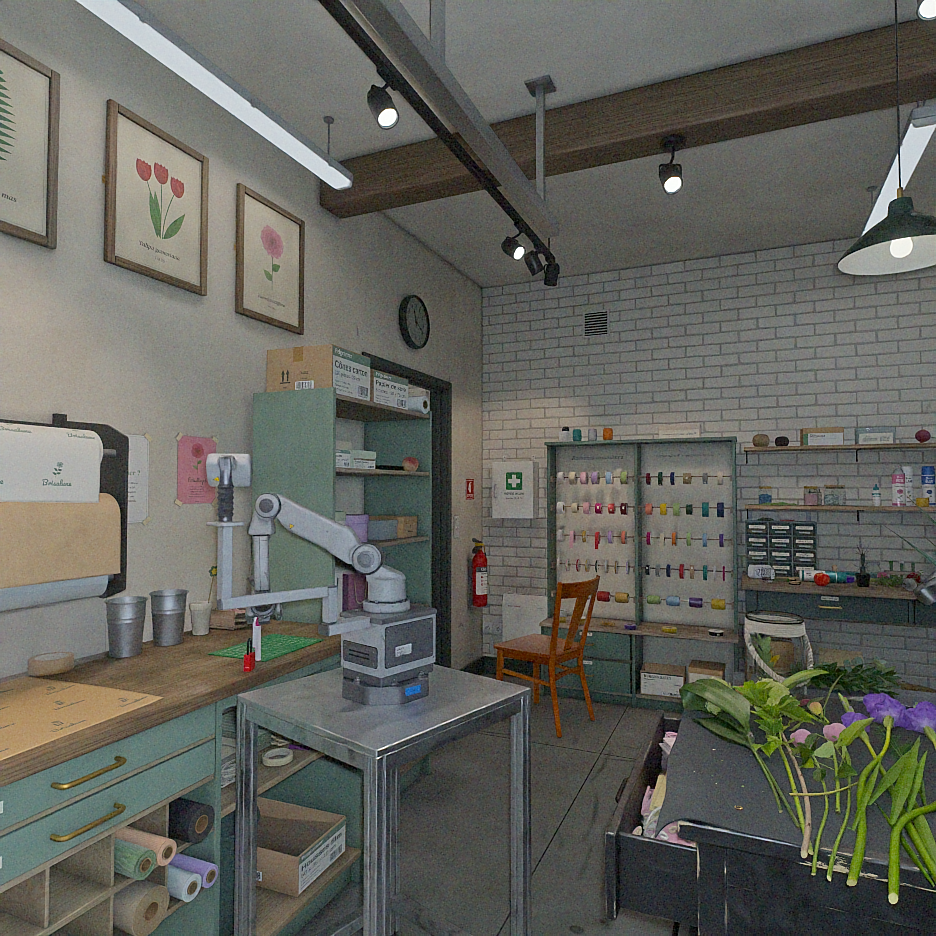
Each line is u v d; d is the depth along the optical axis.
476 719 1.553
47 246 1.899
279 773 1.922
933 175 3.236
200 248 2.435
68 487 1.640
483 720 1.573
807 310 4.125
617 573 4.406
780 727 1.315
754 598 3.661
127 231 2.150
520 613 4.739
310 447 2.519
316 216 3.114
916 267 2.083
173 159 2.327
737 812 1.047
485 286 5.006
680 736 1.398
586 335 4.688
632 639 4.158
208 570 2.467
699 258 4.398
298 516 1.689
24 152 1.847
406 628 1.630
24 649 1.840
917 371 3.876
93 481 1.704
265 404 2.616
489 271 4.662
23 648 1.837
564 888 2.268
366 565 1.664
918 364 3.877
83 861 1.447
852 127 2.808
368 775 1.323
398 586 1.668
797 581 3.662
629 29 2.210
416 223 3.822
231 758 1.921
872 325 3.979
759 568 3.839
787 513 4.135
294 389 2.597
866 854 0.934
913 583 3.364
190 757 1.601
